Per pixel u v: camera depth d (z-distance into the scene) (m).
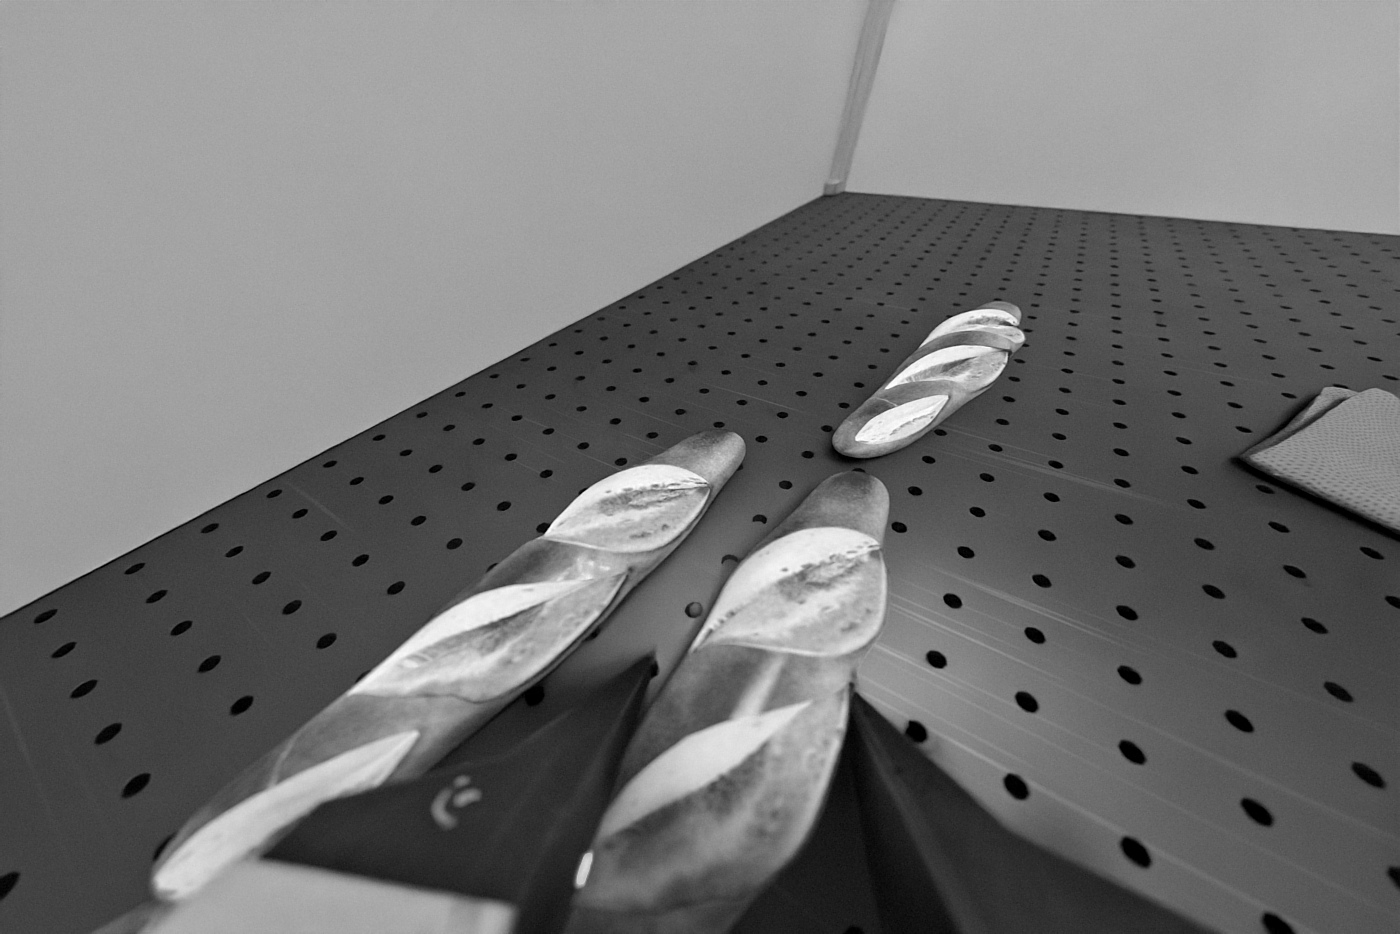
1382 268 0.276
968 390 0.156
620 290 0.273
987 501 0.143
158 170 0.103
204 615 0.121
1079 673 0.103
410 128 0.139
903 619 0.114
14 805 0.090
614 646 0.111
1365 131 0.287
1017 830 0.082
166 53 0.095
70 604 0.125
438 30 0.131
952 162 0.412
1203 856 0.079
